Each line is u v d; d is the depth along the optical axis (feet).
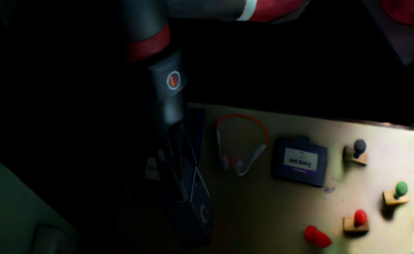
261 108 3.497
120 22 1.975
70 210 6.194
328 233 3.073
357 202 3.136
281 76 6.710
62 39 5.429
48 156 6.560
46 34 5.491
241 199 3.230
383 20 4.307
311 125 3.401
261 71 6.774
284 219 3.143
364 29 6.910
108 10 1.994
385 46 4.321
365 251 2.996
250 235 3.122
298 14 2.975
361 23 6.959
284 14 2.936
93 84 6.540
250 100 6.601
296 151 3.276
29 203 2.239
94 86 6.525
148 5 1.962
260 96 6.611
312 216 3.131
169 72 2.033
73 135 6.656
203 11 2.651
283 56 6.843
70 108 6.847
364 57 5.487
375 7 4.376
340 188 3.189
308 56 6.804
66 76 6.649
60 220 2.617
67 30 5.476
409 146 3.258
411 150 3.244
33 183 6.410
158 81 2.031
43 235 2.317
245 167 3.321
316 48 6.847
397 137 3.295
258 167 3.312
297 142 3.304
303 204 3.171
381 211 3.092
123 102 6.705
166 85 2.048
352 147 3.243
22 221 2.178
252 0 2.769
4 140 5.908
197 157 3.330
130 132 6.583
